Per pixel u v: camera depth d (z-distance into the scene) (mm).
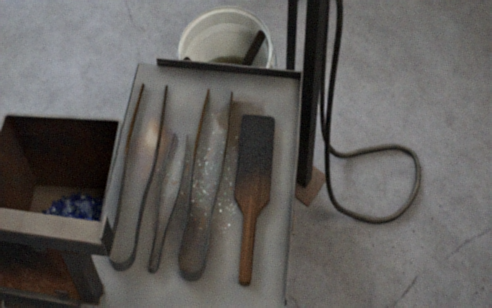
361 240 1889
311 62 1601
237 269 1276
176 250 1302
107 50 2324
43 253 1144
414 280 1815
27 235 1082
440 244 1871
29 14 2442
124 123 1476
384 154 2045
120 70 2271
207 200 1361
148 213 1349
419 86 2186
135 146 1441
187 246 1306
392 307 1776
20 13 2448
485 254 1847
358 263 1850
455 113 2120
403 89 2181
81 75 2266
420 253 1859
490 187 1966
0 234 1096
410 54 2263
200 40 1920
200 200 1362
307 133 1797
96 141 1802
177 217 1342
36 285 1253
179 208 1353
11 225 1086
